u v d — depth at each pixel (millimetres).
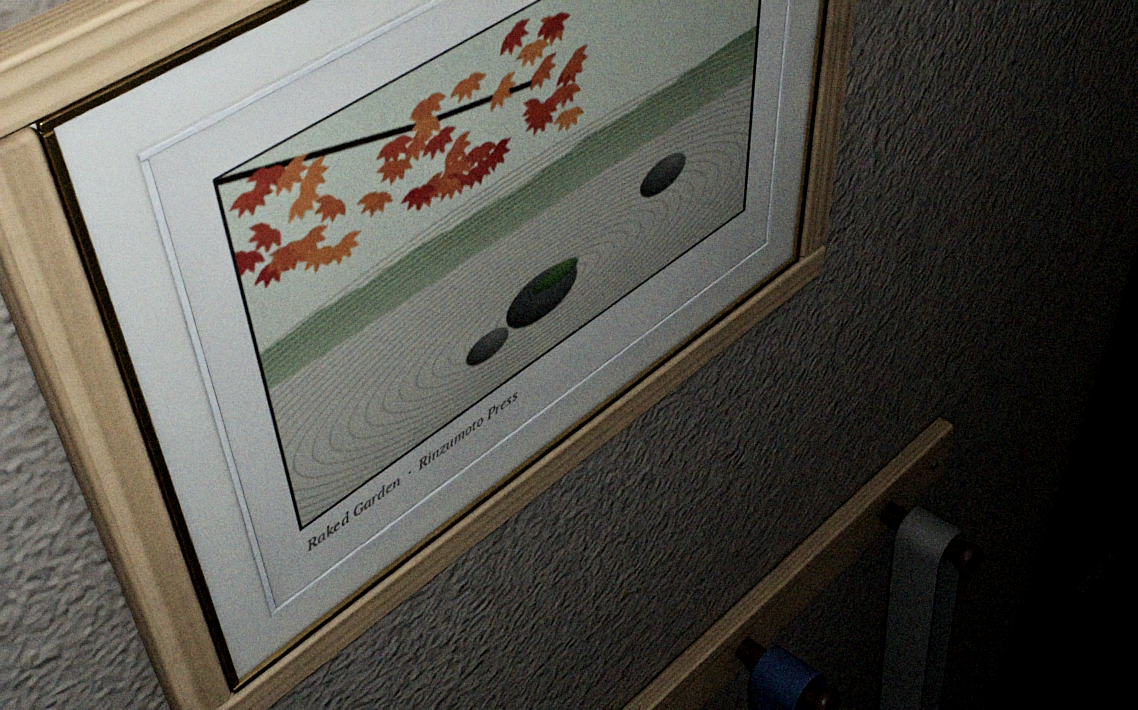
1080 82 953
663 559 845
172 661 531
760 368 813
